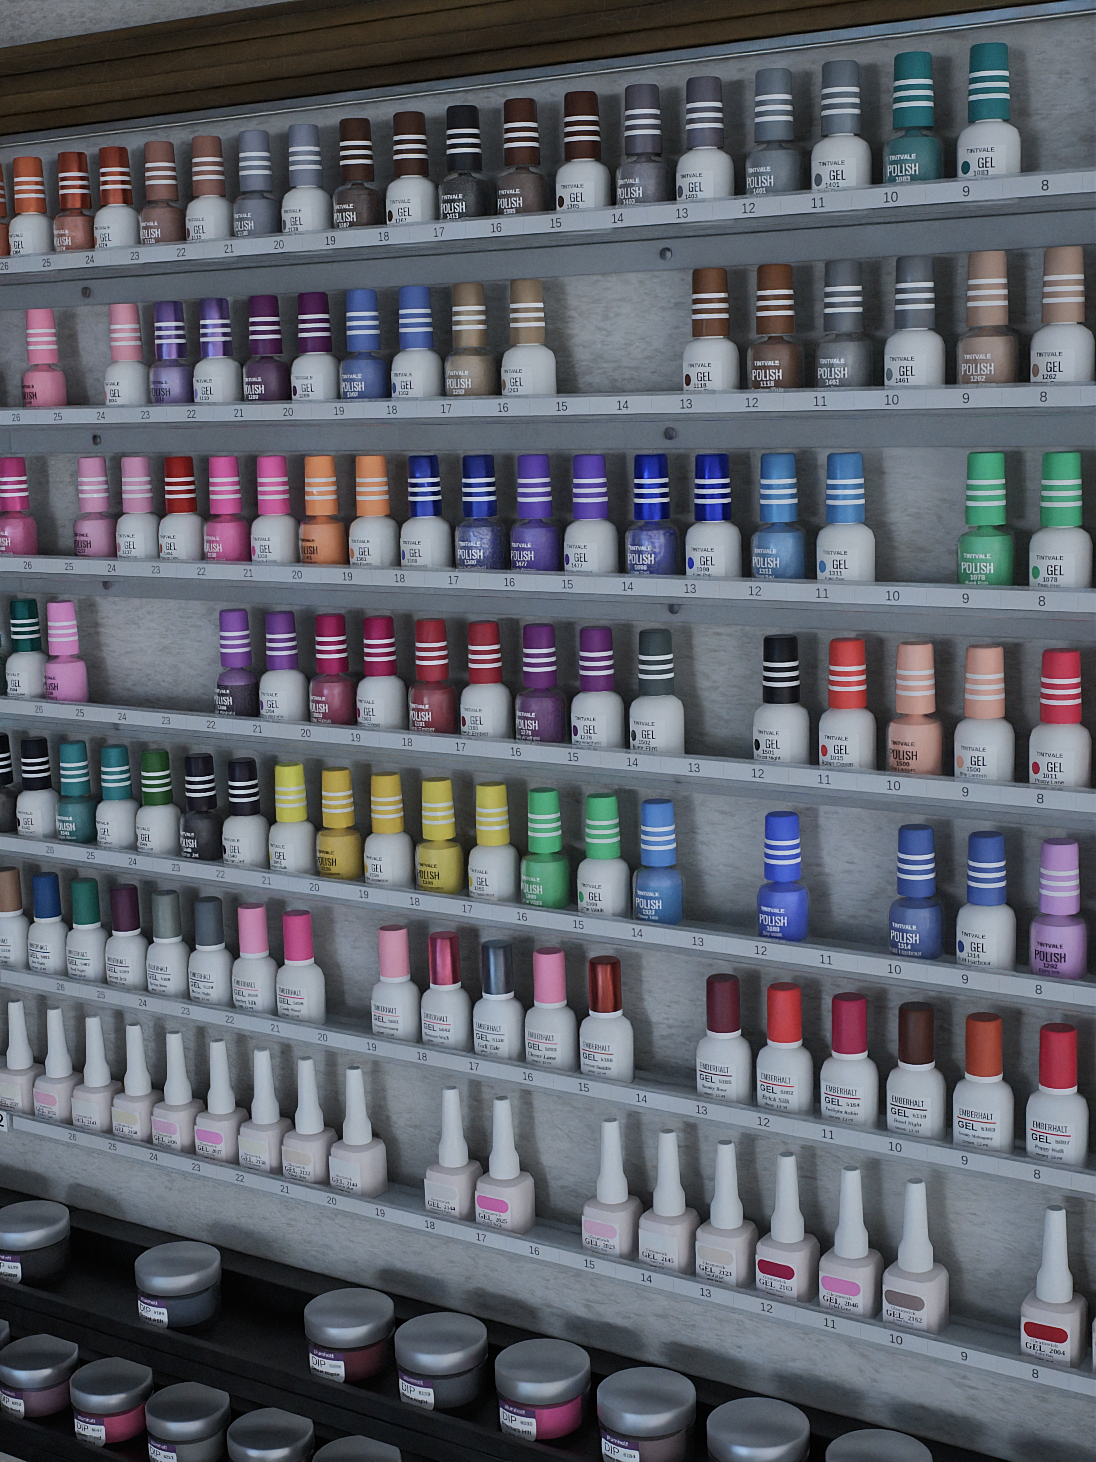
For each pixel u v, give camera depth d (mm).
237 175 1217
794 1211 1095
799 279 1032
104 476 1286
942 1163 1015
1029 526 988
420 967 1241
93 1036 1369
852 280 986
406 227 1097
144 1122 1348
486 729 1141
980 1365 1022
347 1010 1279
